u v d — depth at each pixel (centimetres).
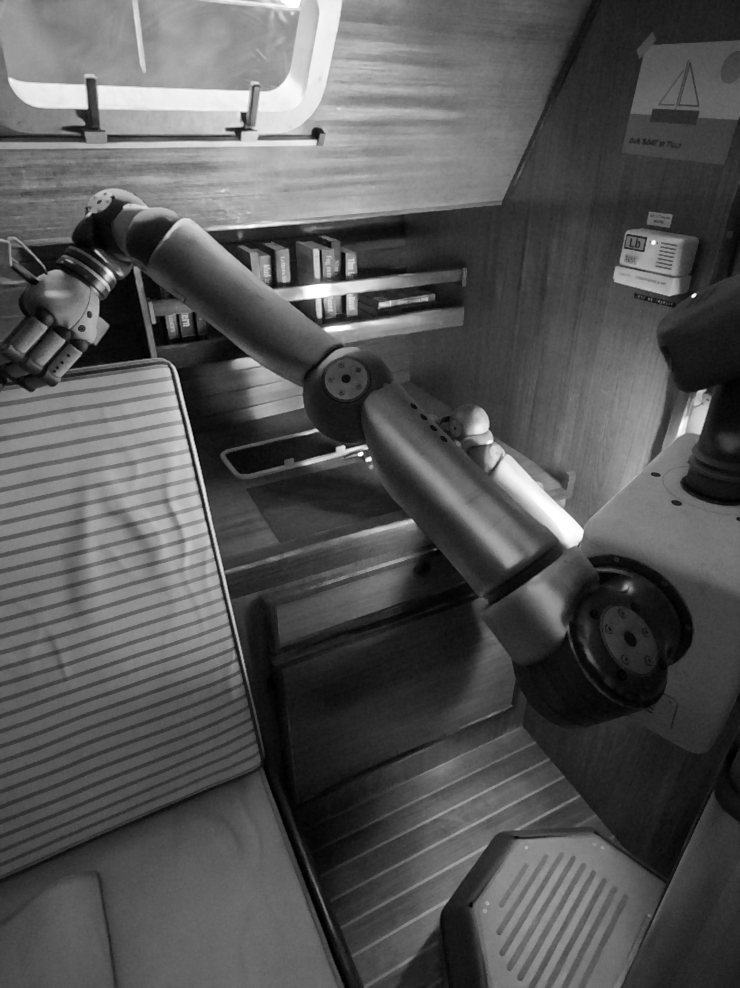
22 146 79.8
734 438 61.4
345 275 148.7
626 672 51.3
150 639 92.1
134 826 101.9
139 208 68.9
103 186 90.5
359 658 136.0
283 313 62.9
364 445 158.1
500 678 166.5
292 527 127.2
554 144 122.8
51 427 83.2
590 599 54.5
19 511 82.7
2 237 89.3
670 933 82.9
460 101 110.6
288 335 61.9
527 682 56.4
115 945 87.5
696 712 62.6
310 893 99.5
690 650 59.4
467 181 128.5
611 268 117.2
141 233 65.4
